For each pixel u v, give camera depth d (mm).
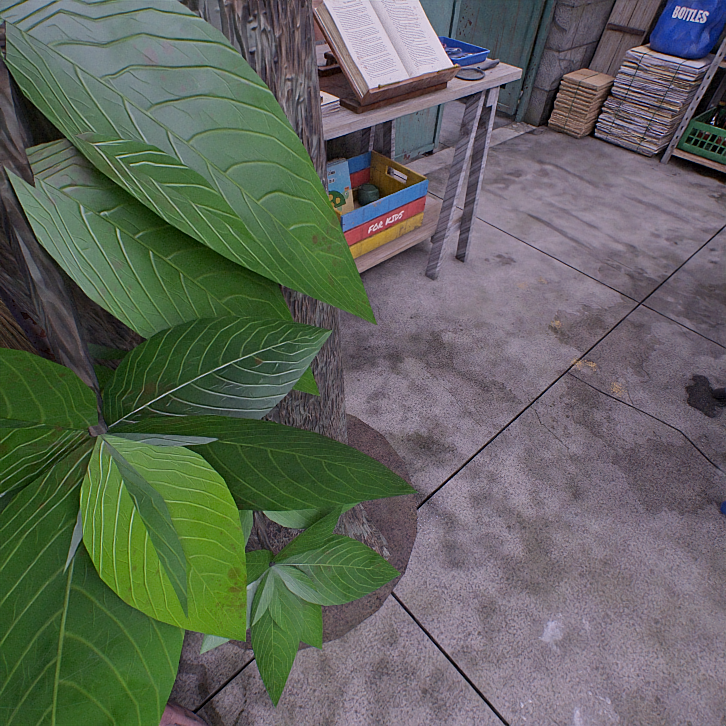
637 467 1317
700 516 1224
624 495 1256
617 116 2770
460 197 2336
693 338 1694
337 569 492
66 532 157
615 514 1218
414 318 1706
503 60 2905
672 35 2450
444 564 1114
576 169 2607
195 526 187
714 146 2670
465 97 1468
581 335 1680
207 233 171
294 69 256
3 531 135
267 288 206
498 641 1008
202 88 180
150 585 173
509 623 1033
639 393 1504
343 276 250
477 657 986
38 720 156
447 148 2728
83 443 162
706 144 2544
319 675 953
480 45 2975
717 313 1796
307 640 478
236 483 199
